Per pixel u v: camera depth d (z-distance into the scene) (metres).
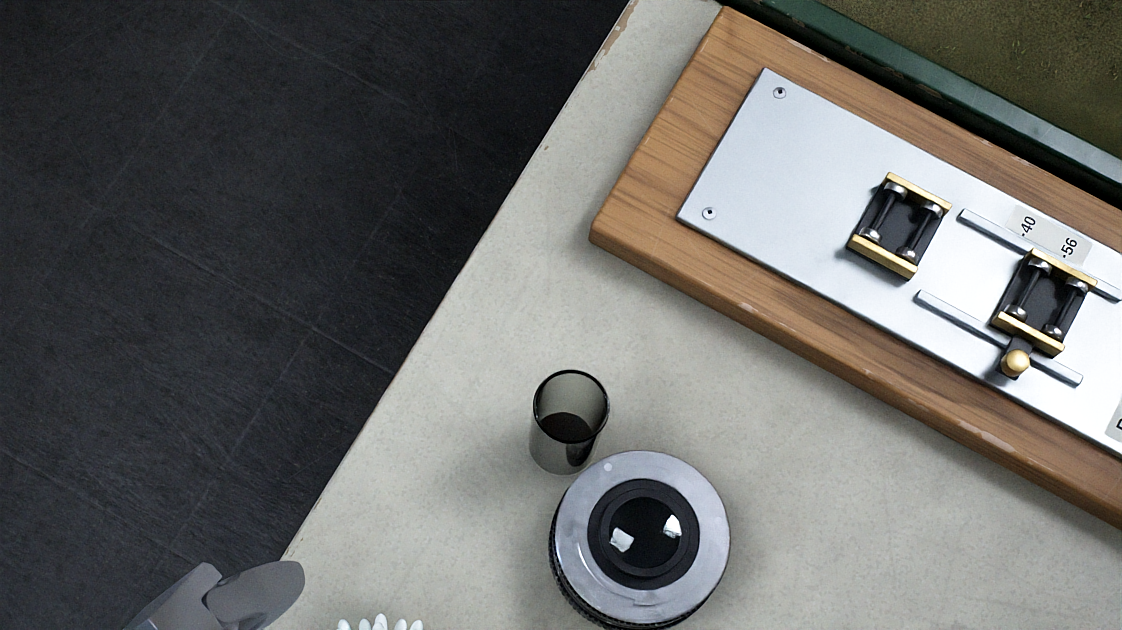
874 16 0.640
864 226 0.589
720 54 0.615
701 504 0.551
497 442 0.589
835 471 0.590
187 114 1.520
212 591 0.471
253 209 1.496
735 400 0.596
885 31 0.639
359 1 1.557
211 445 1.434
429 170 1.512
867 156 0.601
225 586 0.477
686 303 0.606
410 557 0.577
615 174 0.619
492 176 1.512
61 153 1.505
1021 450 0.576
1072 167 0.616
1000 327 0.579
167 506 1.418
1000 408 0.580
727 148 0.600
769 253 0.589
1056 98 0.633
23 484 1.419
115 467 1.426
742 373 0.599
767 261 0.588
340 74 1.536
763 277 0.591
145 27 1.543
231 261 1.481
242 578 0.484
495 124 1.526
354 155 1.514
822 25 0.626
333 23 1.550
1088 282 0.578
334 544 0.577
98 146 1.508
